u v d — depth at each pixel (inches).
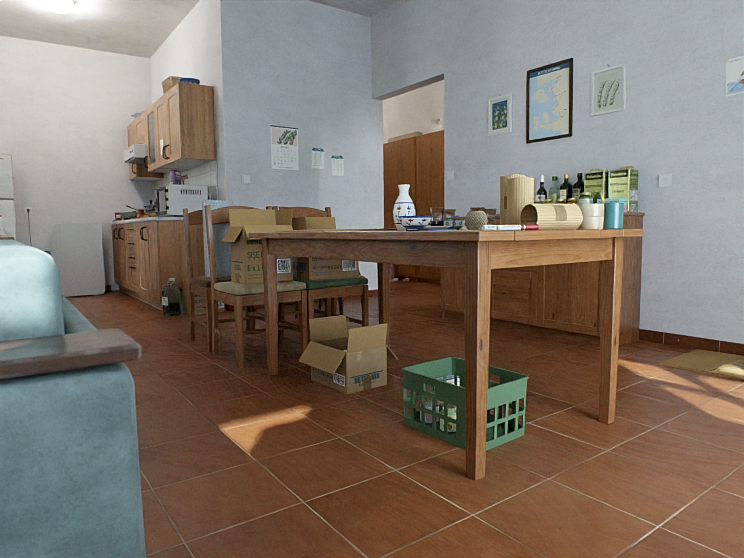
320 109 212.11
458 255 61.72
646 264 134.19
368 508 55.69
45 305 27.63
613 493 57.79
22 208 242.64
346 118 219.59
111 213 265.44
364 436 75.35
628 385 97.38
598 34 140.52
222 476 63.31
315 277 123.96
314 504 56.63
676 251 127.86
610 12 137.29
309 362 99.79
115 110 263.10
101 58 257.58
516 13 161.96
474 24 176.26
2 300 26.32
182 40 223.97
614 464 64.94
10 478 22.44
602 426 77.54
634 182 131.72
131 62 265.80
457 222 85.85
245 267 114.22
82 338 26.55
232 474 63.82
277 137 201.85
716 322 121.36
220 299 120.63
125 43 247.93
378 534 50.83
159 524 52.76
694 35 120.95
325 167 215.31
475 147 179.67
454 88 185.90
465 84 181.48
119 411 25.04
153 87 268.21
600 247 73.89
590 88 143.61
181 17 219.22
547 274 139.75
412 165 289.30
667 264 129.84
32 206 244.96
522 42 160.93
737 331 117.81
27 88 240.30
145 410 87.05
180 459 68.12
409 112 321.17
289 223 120.81
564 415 82.46
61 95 248.66
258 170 198.40
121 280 250.32
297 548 48.67
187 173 227.63
